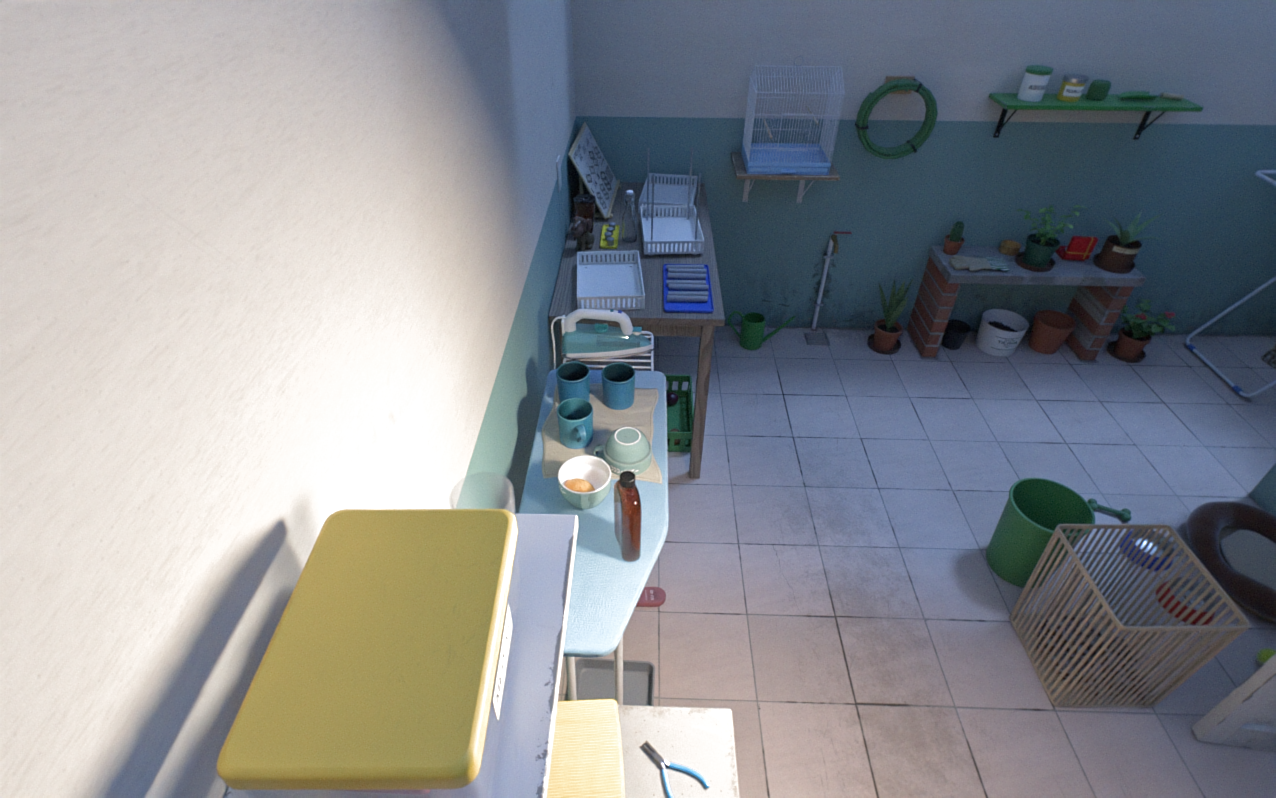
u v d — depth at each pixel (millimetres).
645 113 2989
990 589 2357
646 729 1142
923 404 3152
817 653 2166
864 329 3650
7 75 347
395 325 892
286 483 628
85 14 394
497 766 559
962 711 2020
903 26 2744
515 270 1698
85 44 395
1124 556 2084
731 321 3662
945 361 3421
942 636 2214
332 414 718
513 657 635
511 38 1589
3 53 345
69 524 391
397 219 891
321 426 694
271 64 588
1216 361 3429
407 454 949
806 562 2444
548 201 2232
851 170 3122
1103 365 3399
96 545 410
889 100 2924
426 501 1037
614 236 2723
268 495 598
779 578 2390
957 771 1888
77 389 394
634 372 1753
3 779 353
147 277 448
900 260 3402
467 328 1253
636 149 3091
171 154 467
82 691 402
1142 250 3328
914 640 2203
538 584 699
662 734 1136
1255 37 2730
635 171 3156
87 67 396
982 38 2762
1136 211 3204
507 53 1548
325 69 686
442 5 1062
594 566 1392
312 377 673
